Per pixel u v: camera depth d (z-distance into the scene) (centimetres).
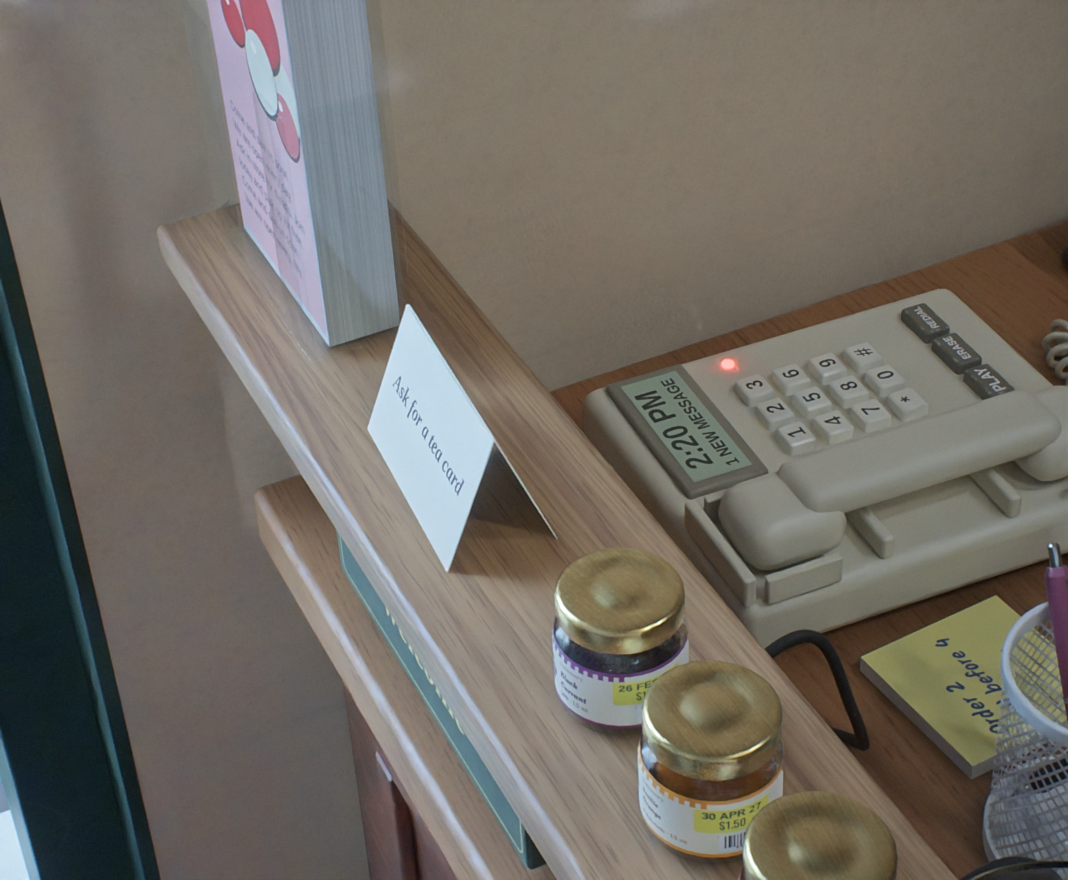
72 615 113.9
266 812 122.7
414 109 100.7
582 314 112.5
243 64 81.9
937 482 91.9
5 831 152.5
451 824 86.1
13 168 93.3
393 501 76.0
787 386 101.2
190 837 121.0
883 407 99.4
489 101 102.4
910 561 92.1
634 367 110.1
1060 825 77.7
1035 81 117.8
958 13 112.6
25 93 91.7
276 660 116.5
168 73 94.1
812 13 108.3
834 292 120.0
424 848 105.9
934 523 93.5
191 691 114.9
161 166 96.5
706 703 60.9
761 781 61.0
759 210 114.0
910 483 91.1
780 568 91.7
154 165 96.3
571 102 104.6
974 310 112.5
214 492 108.1
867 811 57.4
